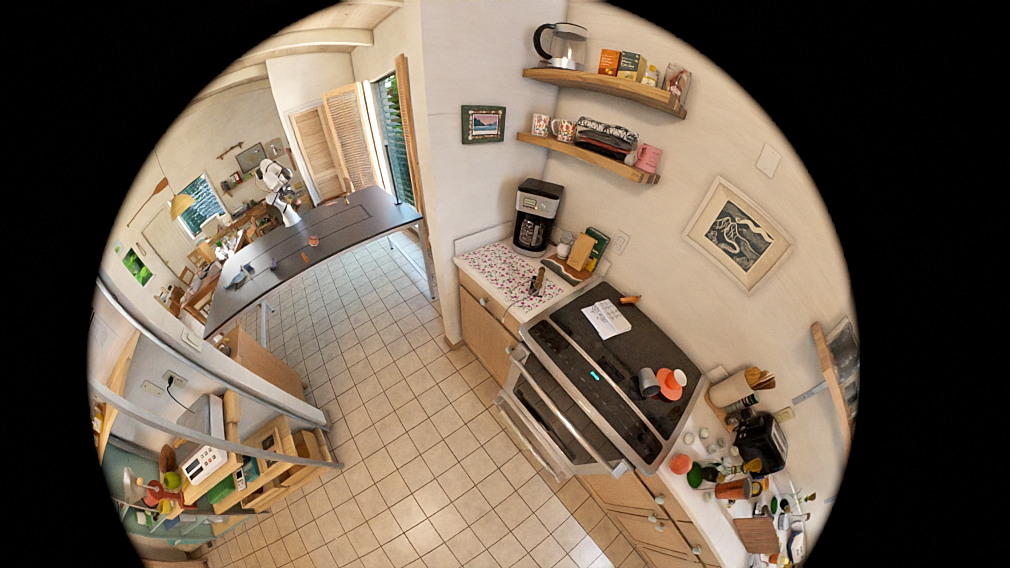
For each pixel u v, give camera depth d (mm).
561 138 620
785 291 320
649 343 842
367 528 1210
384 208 1518
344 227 1389
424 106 467
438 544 1186
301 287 2366
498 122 609
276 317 2126
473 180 812
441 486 1378
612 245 916
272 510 1177
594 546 1145
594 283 1017
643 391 721
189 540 639
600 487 1113
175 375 467
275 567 949
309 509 1228
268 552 999
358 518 1238
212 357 618
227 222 2592
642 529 889
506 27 244
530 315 911
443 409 1644
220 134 1196
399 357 1858
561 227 1110
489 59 368
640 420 678
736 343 591
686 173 444
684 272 683
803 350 301
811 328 247
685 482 562
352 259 2594
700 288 651
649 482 699
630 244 836
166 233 1548
